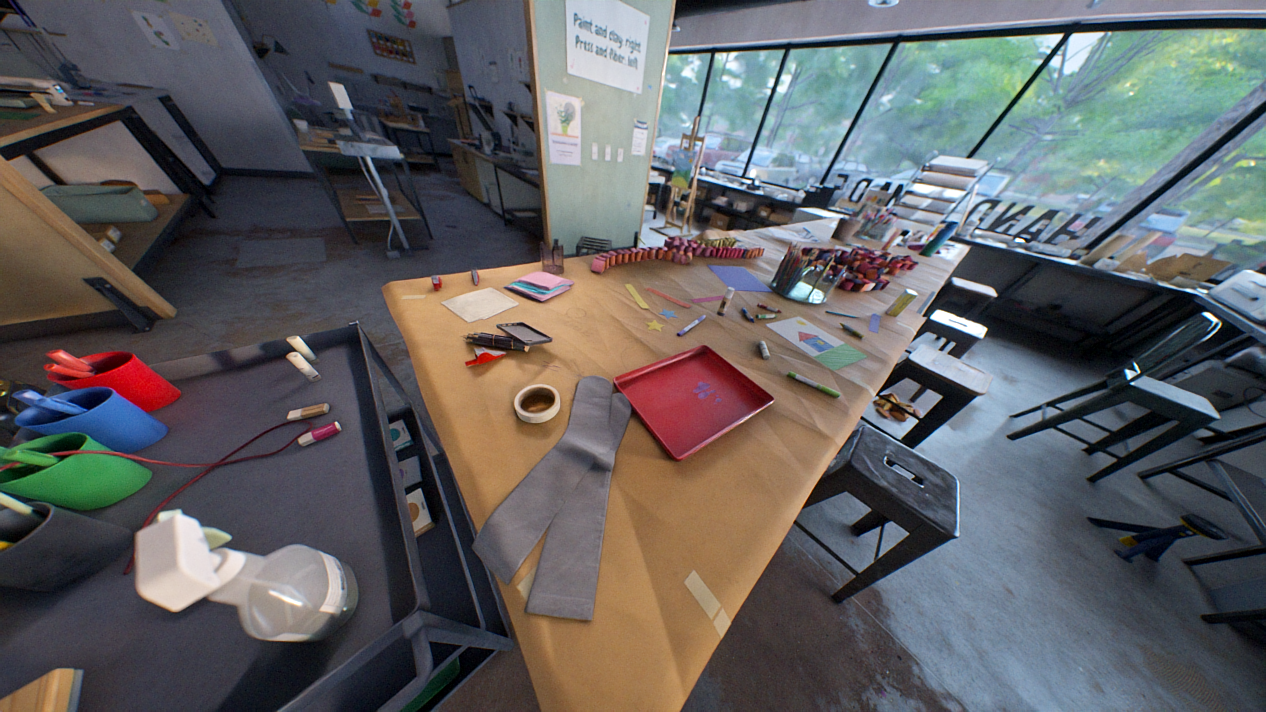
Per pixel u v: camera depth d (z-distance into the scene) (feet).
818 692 3.130
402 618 1.284
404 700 1.043
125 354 1.780
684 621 1.191
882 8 12.488
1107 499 5.792
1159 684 3.648
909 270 6.119
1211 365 8.109
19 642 1.112
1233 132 8.668
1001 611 3.995
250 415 1.916
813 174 61.915
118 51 10.524
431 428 4.865
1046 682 3.497
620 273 3.949
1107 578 4.572
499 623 2.934
